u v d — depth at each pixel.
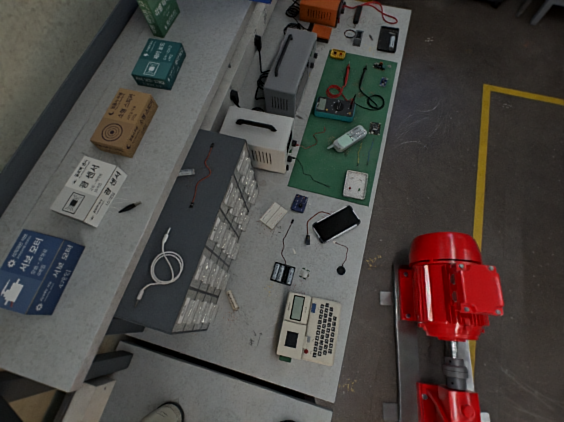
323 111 1.110
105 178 0.424
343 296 0.910
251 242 0.974
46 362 0.369
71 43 0.511
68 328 0.383
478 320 1.250
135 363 0.854
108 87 0.521
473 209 1.806
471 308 1.145
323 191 1.032
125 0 0.557
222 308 0.903
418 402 1.410
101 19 0.556
